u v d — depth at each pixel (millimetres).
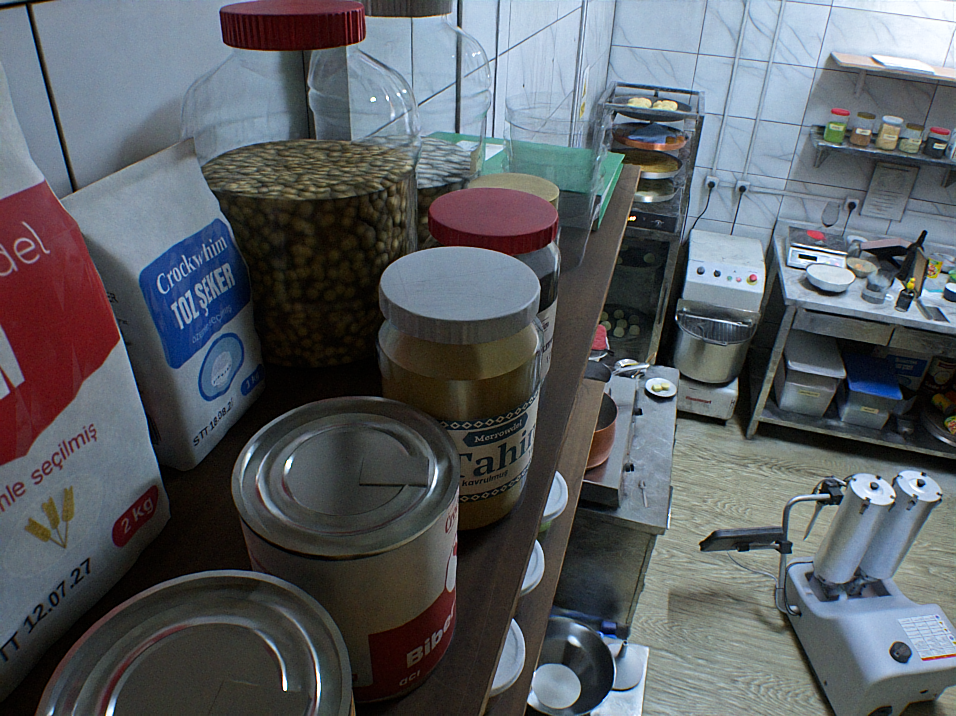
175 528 410
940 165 3091
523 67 1691
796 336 3647
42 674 324
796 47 3259
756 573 2864
